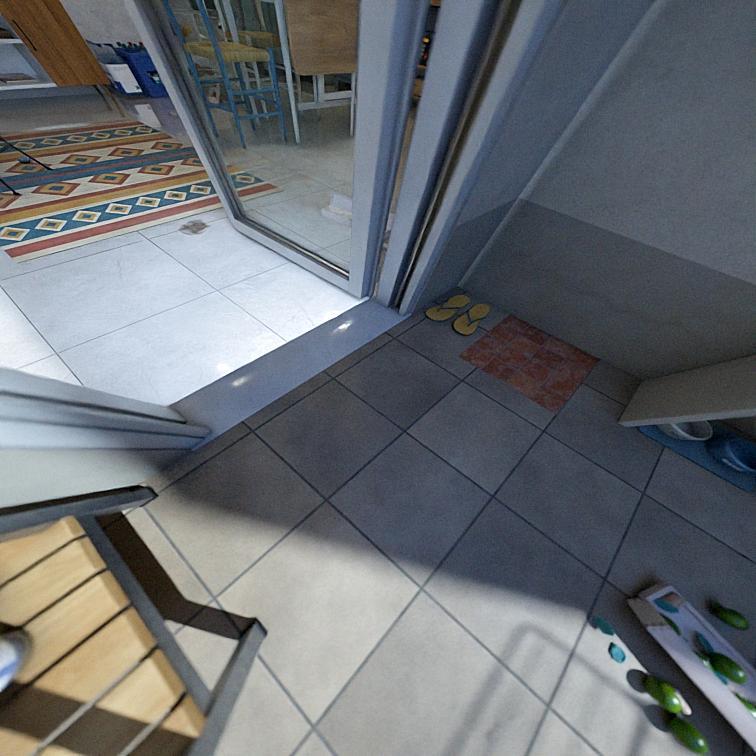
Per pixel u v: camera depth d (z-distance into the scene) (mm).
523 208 730
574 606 540
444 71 383
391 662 476
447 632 504
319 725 430
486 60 358
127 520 563
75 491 453
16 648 304
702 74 424
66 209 1185
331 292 1017
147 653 336
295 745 417
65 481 410
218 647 470
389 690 457
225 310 923
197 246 1114
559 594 549
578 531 618
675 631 483
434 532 595
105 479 487
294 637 484
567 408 805
